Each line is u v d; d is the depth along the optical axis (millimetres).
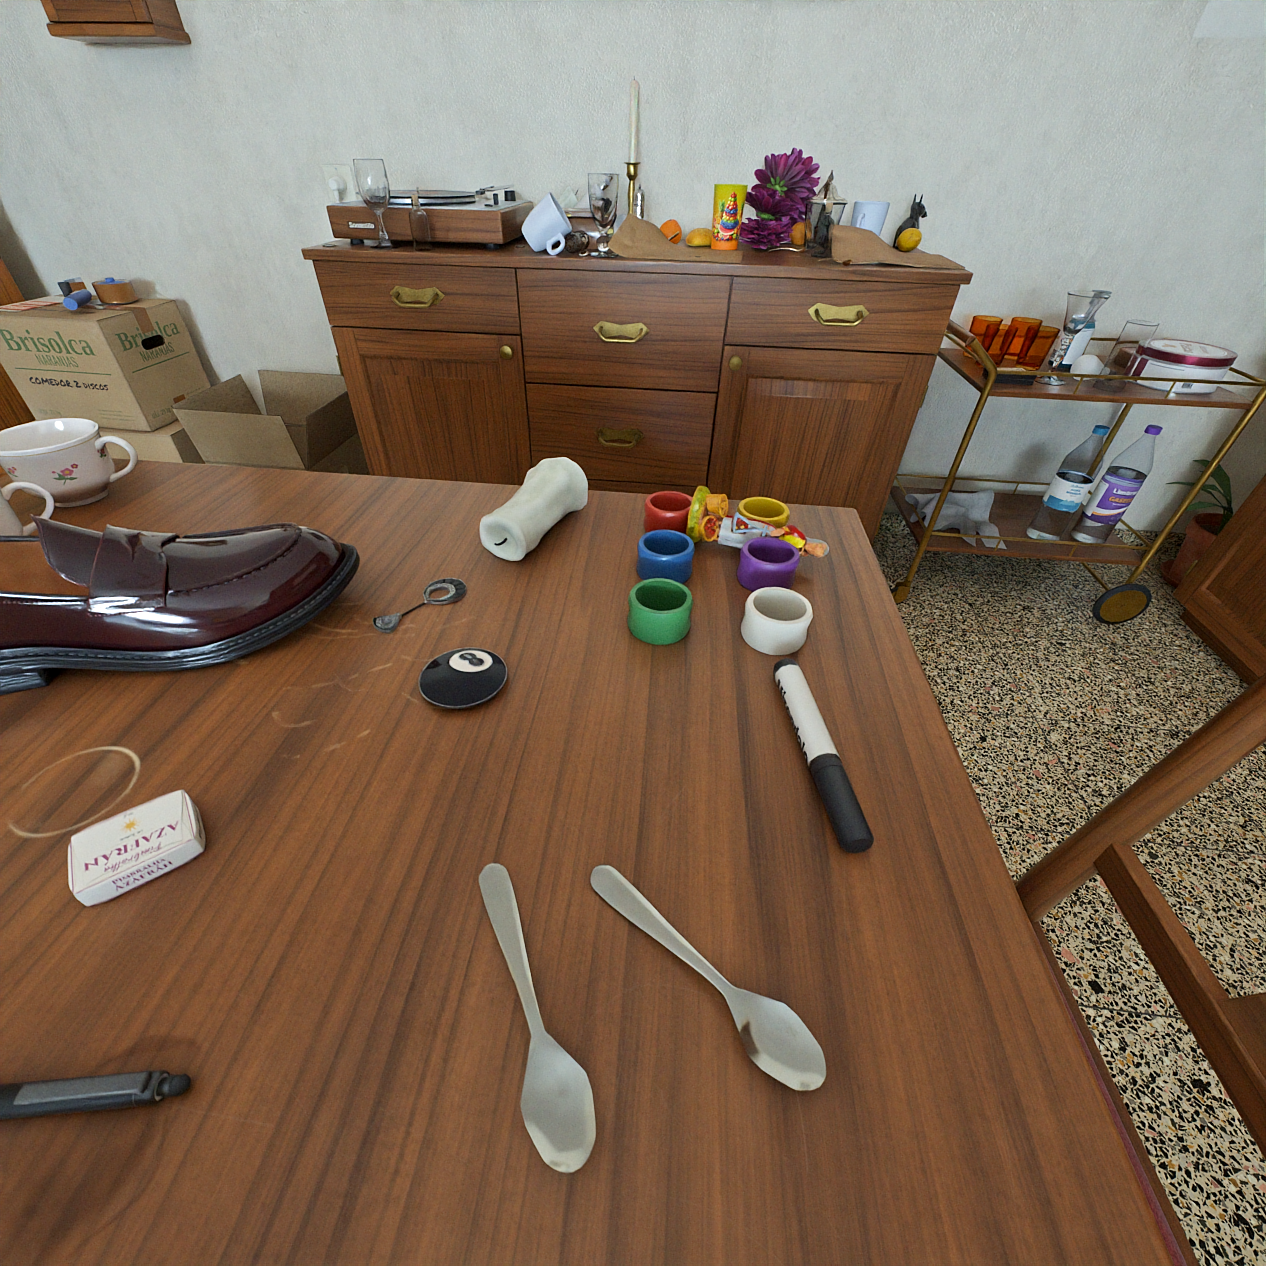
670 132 1480
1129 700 1470
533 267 1312
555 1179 202
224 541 410
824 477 1558
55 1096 206
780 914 274
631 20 1362
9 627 353
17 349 1677
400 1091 220
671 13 1347
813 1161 207
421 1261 186
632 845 300
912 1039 236
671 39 1374
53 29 1393
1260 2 1238
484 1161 205
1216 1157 796
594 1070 226
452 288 1369
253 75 1503
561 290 1346
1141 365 1410
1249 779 1287
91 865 272
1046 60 1326
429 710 369
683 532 532
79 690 377
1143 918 478
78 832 300
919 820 314
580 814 313
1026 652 1607
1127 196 1458
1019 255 1557
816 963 257
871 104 1405
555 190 1583
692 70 1403
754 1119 215
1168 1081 861
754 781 331
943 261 1317
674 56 1392
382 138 1555
